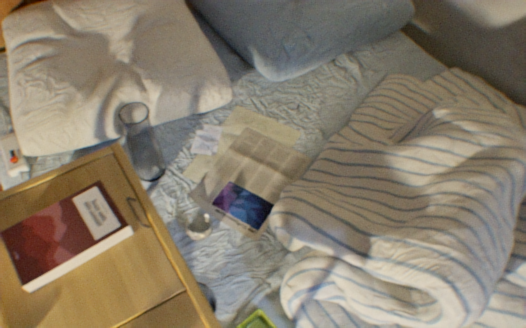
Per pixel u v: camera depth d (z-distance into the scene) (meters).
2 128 1.037
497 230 0.577
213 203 0.904
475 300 0.512
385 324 0.655
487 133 0.675
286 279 0.722
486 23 1.079
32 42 0.991
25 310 0.535
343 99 1.085
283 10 1.042
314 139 1.008
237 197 0.912
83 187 0.643
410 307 0.604
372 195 0.723
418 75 1.132
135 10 1.041
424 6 1.229
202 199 0.910
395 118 0.963
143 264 0.570
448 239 0.545
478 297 0.513
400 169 0.714
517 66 1.050
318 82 1.121
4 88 1.118
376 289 0.639
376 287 0.641
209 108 0.997
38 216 0.584
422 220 0.599
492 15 1.057
